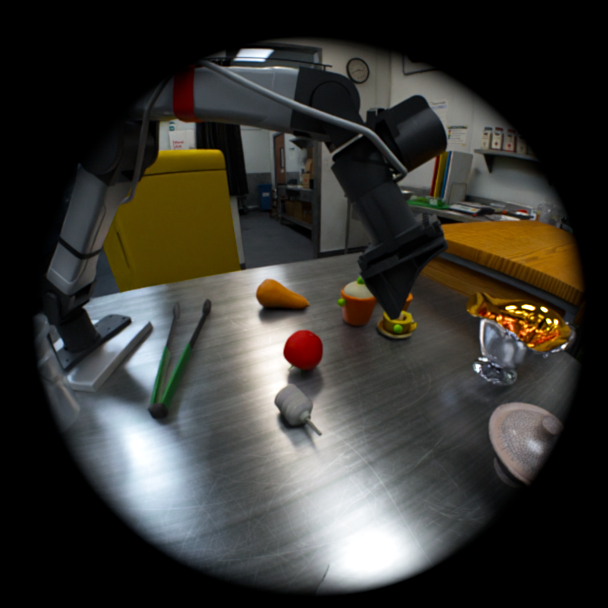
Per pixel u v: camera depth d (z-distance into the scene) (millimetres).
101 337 414
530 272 462
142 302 591
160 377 348
